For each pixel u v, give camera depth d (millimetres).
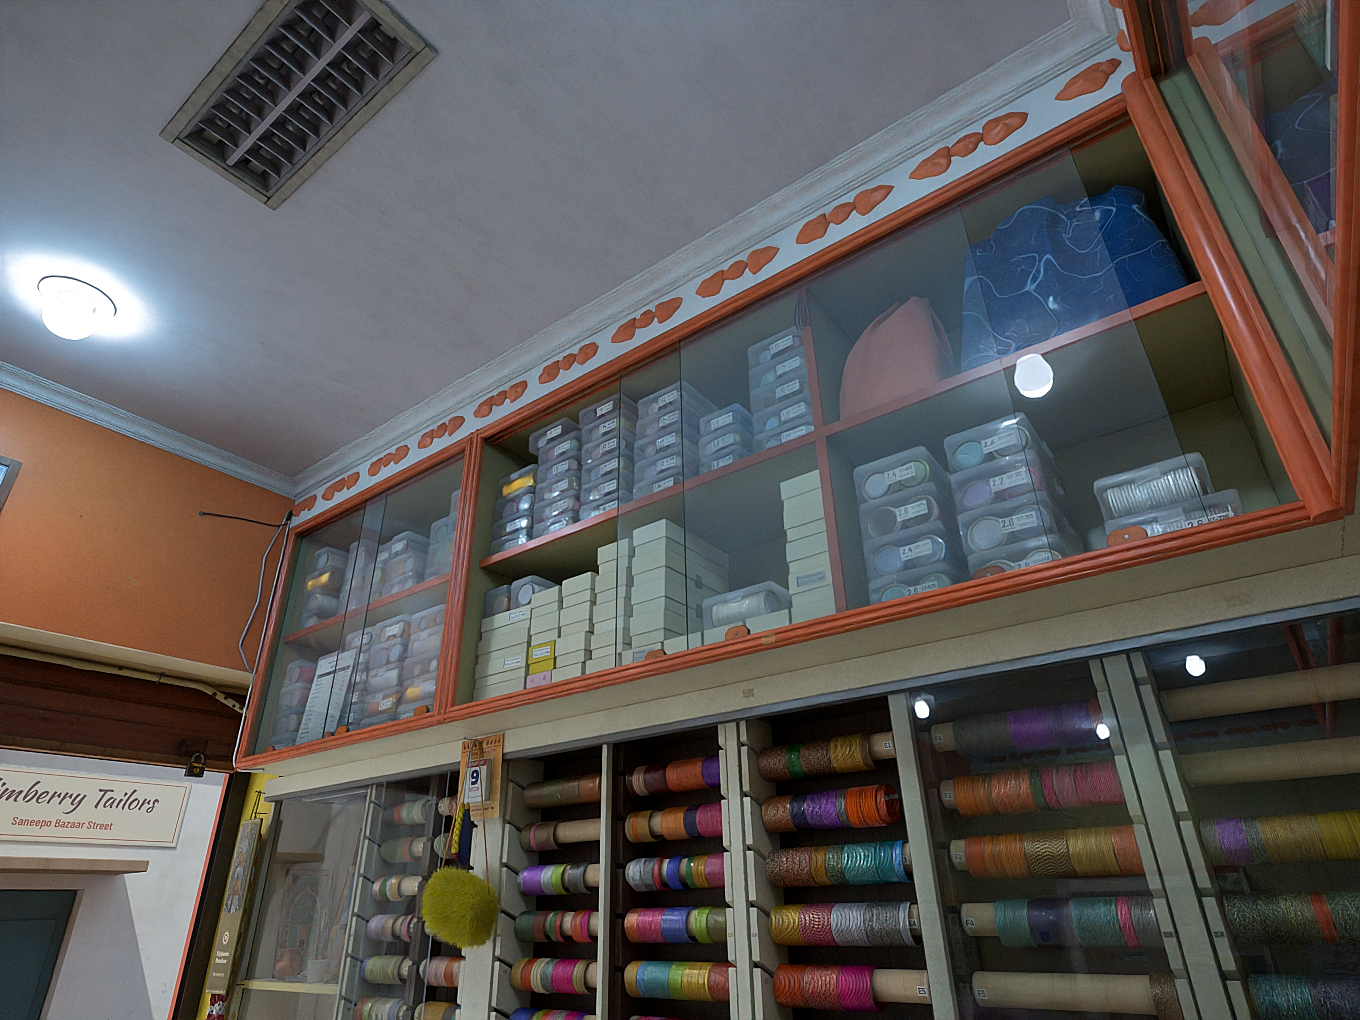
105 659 2381
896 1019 1365
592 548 2006
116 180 1659
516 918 1821
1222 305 1100
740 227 1791
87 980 5633
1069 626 1241
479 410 2266
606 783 1749
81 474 2316
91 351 2154
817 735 1647
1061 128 1392
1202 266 1140
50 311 1889
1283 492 1253
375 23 1424
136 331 2085
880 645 1384
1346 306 620
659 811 1730
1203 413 1470
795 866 1449
